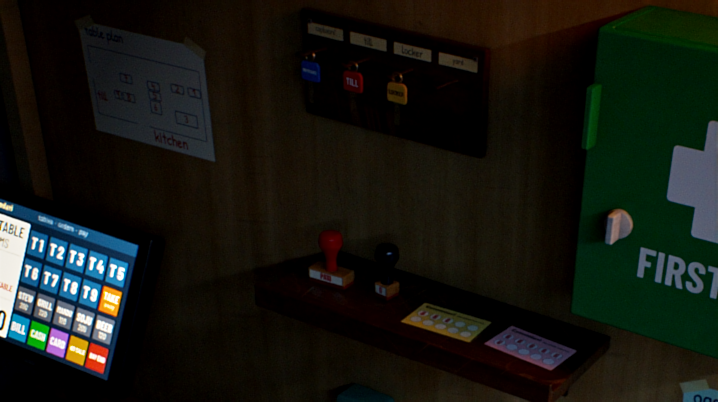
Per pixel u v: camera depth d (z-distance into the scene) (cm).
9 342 155.3
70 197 164.2
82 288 149.7
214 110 143.2
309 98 129.1
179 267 159.1
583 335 126.8
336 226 141.2
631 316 110.6
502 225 128.3
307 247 145.2
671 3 107.7
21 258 154.3
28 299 153.6
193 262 157.2
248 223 148.7
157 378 172.2
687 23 103.0
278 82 136.0
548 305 129.8
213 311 159.5
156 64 144.7
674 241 104.7
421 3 121.5
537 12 115.1
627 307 110.4
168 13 140.2
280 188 143.2
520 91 119.8
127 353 148.1
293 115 137.0
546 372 119.0
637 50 98.8
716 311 105.6
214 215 151.2
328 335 150.1
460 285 135.1
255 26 134.2
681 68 97.4
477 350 122.1
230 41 137.1
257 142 141.8
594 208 107.5
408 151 130.6
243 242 150.6
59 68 153.9
